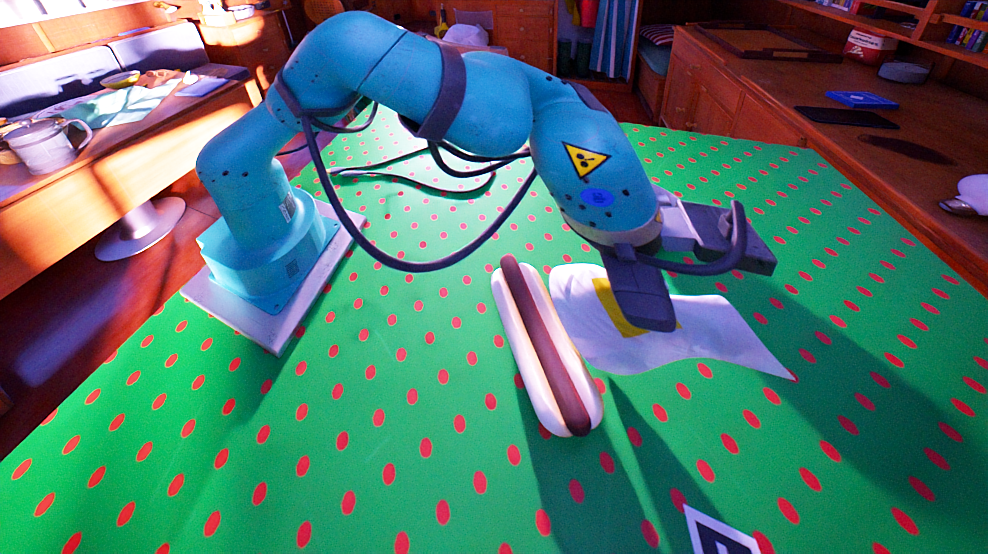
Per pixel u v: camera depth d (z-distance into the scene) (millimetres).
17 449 285
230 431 286
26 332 970
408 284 395
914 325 319
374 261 426
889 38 938
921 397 273
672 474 245
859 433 257
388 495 246
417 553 222
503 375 307
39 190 839
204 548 230
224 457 271
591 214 215
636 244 215
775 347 311
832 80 919
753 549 214
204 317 377
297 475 259
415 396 298
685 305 261
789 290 357
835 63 1014
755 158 550
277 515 241
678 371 300
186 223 1317
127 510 249
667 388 290
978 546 209
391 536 229
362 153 645
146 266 1147
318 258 425
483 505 239
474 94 218
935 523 218
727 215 218
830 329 321
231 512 244
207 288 399
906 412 266
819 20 1256
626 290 218
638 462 252
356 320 362
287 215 401
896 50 979
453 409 288
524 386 299
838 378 288
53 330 969
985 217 499
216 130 1277
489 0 2669
